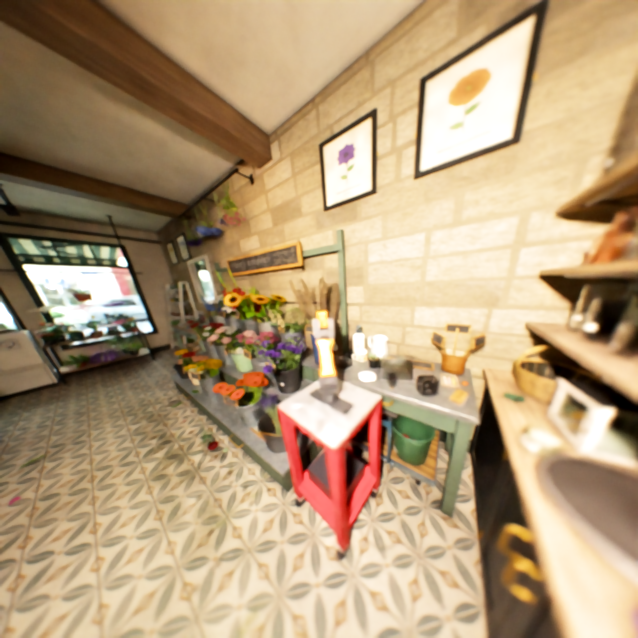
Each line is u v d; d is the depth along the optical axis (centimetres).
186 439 135.9
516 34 62.5
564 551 30.6
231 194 177.8
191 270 283.0
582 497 34.4
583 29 56.4
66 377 253.6
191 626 59.6
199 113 98.9
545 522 34.3
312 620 59.6
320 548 75.9
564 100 61.7
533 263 76.6
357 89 94.2
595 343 51.6
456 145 78.6
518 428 55.8
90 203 216.0
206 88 98.9
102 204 219.7
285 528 82.8
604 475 37.9
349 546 75.4
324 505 77.3
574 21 56.8
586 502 33.6
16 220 223.4
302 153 122.3
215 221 208.2
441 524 81.5
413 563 70.6
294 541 78.4
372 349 118.2
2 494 103.5
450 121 77.5
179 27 76.6
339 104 100.9
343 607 61.7
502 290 84.7
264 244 171.0
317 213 128.9
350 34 81.4
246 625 59.3
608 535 29.3
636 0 51.0
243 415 118.3
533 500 37.8
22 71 88.7
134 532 84.0
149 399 190.2
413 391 81.0
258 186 154.0
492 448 73.8
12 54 82.4
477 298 90.8
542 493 38.9
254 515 88.1
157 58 82.9
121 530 84.9
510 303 84.4
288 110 114.8
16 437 146.3
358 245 118.4
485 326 92.3
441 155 82.2
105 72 78.8
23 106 104.7
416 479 95.5
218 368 166.8
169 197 211.3
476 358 98.6
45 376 221.8
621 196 53.7
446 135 79.4
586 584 27.2
